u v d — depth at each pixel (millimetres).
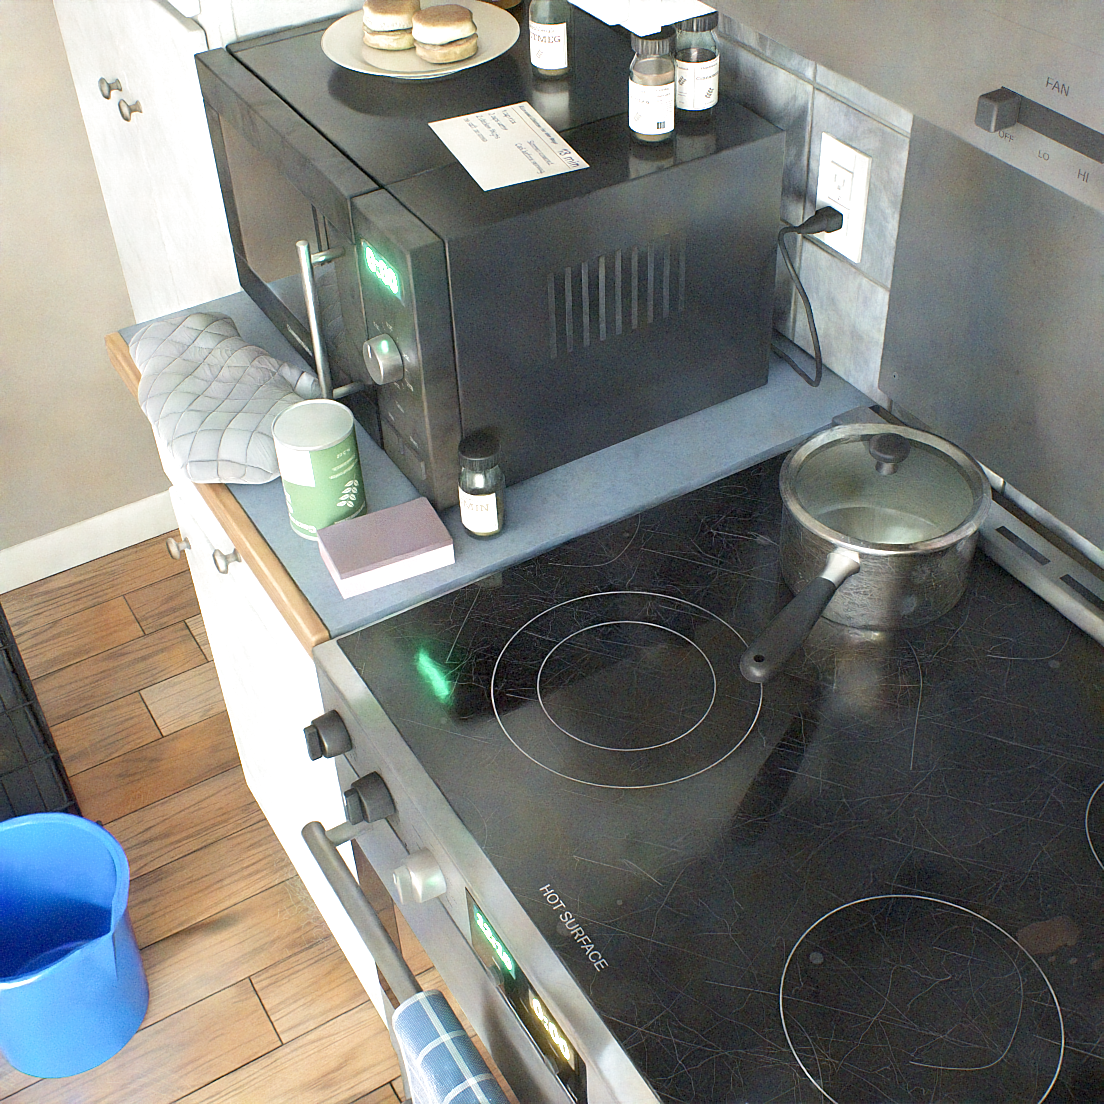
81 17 2038
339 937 1984
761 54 1504
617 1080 988
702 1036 1005
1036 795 1151
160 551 2828
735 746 1200
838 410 1544
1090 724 1204
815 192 1505
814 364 1610
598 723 1225
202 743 2452
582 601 1338
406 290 1262
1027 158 624
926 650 1275
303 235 1492
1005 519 1374
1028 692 1233
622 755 1198
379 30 1504
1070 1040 993
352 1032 2037
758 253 1443
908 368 1470
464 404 1354
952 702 1228
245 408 1495
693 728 1216
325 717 1301
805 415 1540
